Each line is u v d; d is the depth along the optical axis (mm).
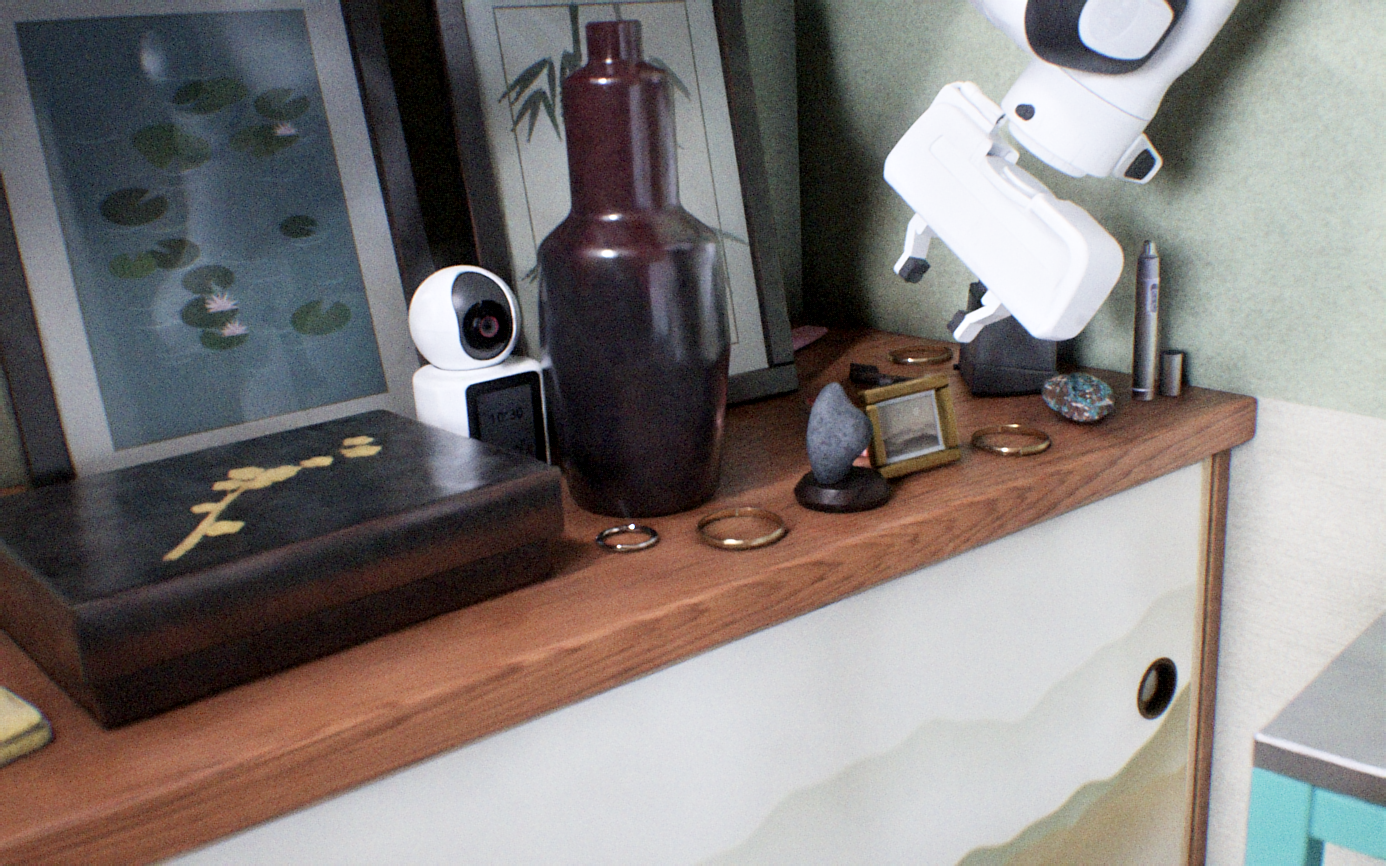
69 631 639
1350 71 1000
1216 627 1185
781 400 1179
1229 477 1153
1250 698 1183
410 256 1044
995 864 1056
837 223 1452
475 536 768
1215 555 1161
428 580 761
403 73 1183
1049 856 1100
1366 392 1044
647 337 860
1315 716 588
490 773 744
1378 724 578
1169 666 1156
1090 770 1113
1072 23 807
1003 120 984
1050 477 963
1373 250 1016
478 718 702
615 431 882
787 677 873
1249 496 1142
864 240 1426
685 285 863
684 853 846
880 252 1412
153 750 637
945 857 1014
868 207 1411
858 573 859
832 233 1461
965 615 974
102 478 822
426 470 805
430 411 947
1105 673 1100
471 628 751
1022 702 1037
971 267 973
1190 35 866
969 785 1016
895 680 940
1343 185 1023
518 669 711
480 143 1045
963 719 996
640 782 813
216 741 642
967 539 920
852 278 1452
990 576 984
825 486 907
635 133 853
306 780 648
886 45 1346
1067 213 926
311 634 720
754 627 812
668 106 866
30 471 877
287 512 744
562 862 787
